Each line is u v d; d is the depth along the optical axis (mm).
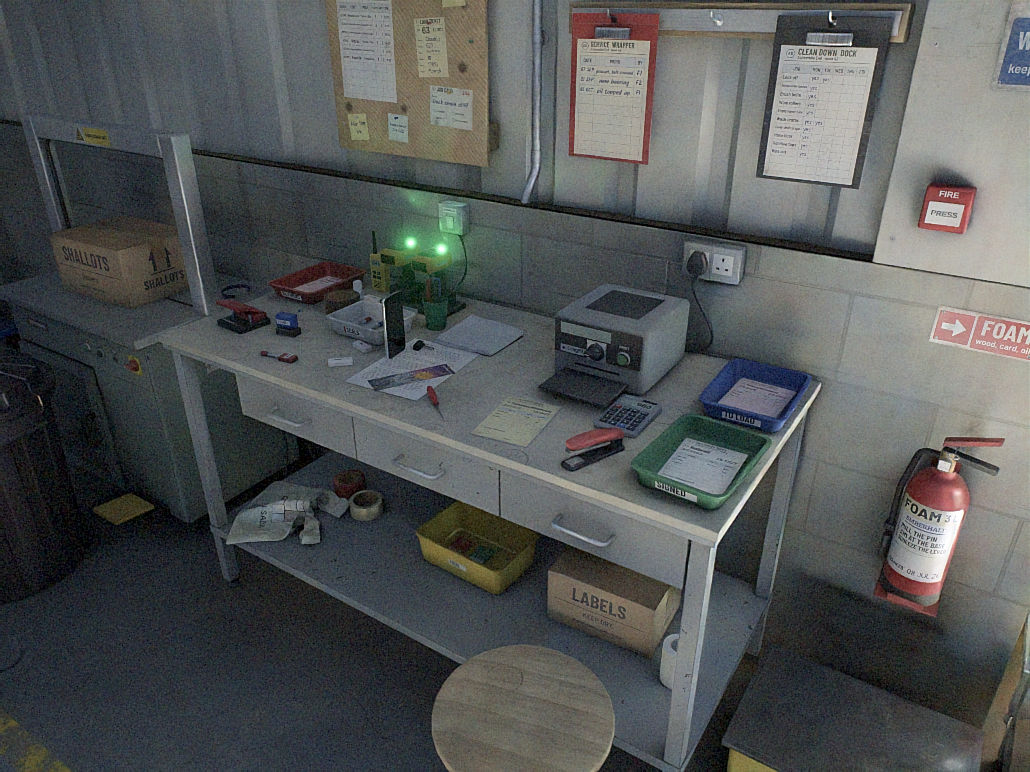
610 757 1967
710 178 1926
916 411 1782
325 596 2492
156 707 2107
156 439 2577
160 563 2639
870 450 1878
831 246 1802
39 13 3166
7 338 4357
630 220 2024
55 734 2031
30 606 2455
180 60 2808
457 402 1767
